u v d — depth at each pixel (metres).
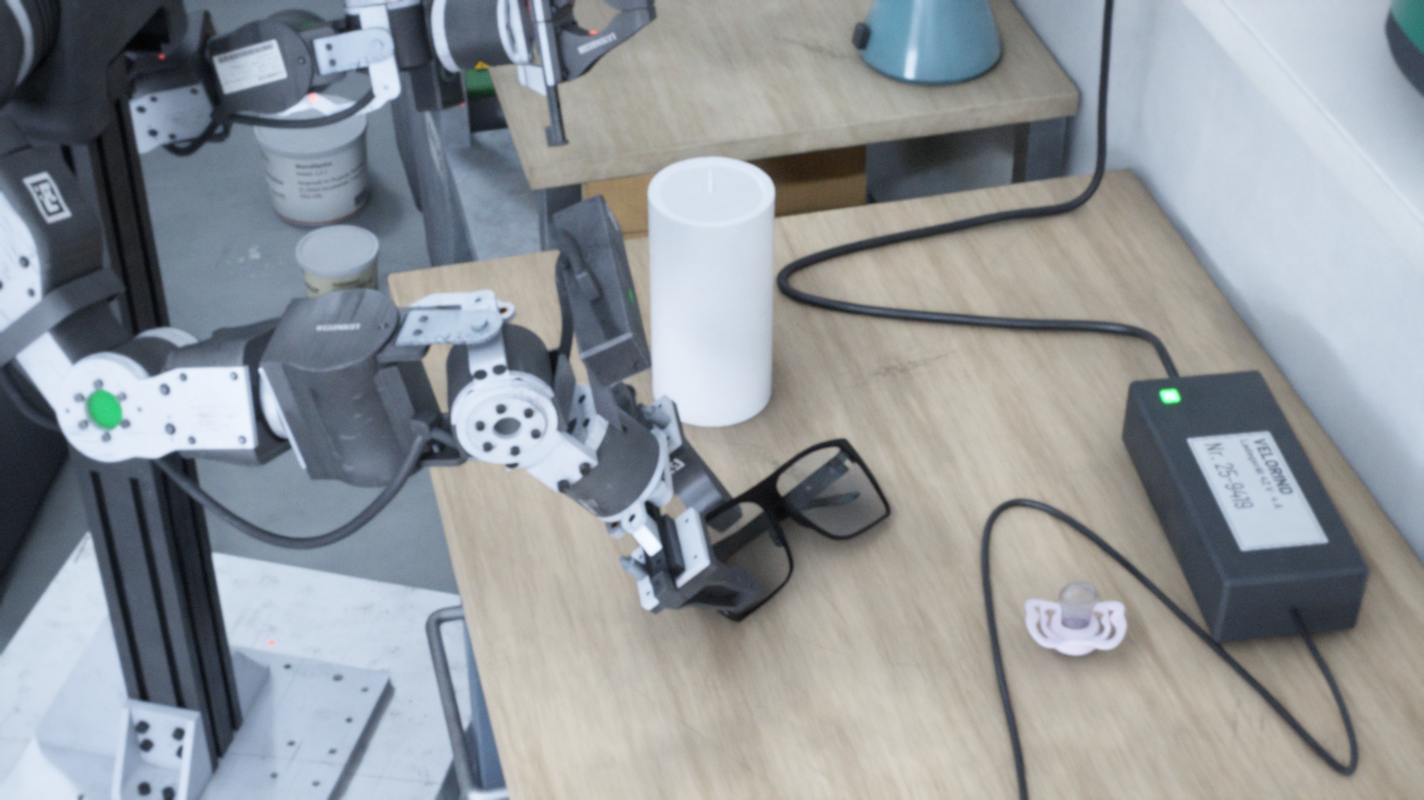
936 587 1.336
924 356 1.512
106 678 1.745
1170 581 1.339
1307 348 1.480
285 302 3.115
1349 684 1.271
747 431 1.451
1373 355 1.394
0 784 1.792
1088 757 1.229
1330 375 1.454
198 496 1.309
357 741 1.816
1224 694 1.266
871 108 1.761
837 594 1.331
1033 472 1.417
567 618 1.317
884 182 2.372
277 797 1.767
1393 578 1.339
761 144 1.736
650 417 1.312
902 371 1.499
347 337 1.208
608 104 1.768
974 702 1.262
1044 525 1.378
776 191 2.099
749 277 1.393
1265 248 1.518
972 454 1.431
